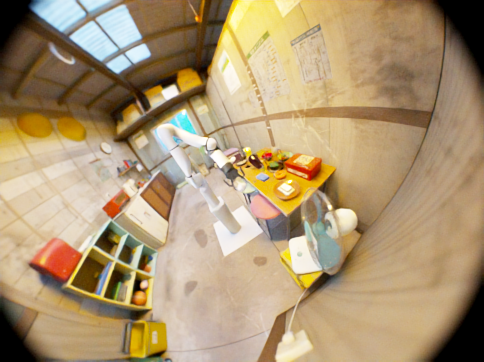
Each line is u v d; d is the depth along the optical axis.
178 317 0.469
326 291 0.264
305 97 0.517
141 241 1.112
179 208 2.023
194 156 2.814
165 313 0.496
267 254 0.798
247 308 0.480
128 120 1.518
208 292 0.655
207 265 0.893
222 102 1.749
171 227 1.611
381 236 0.184
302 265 0.438
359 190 0.454
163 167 2.590
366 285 0.094
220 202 0.914
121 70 0.792
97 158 0.993
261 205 0.807
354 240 0.505
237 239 1.030
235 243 0.999
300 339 0.073
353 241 0.505
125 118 1.470
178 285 0.754
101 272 0.442
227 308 0.511
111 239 0.705
